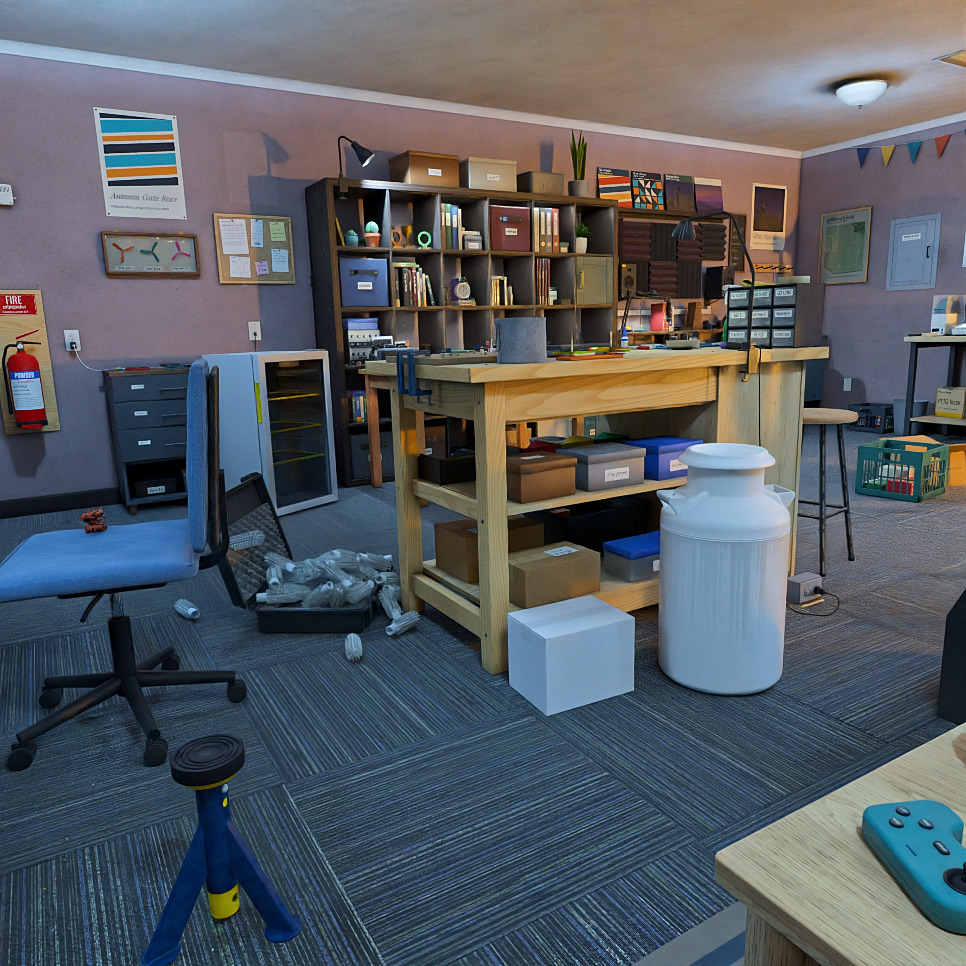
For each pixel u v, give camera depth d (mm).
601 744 1750
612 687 1964
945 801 781
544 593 2181
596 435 2949
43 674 2200
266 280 4656
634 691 1998
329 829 1479
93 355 4250
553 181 5188
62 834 1487
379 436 4620
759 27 3905
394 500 4315
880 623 2394
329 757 1729
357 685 2076
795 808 1502
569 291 5394
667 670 2039
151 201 4273
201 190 4398
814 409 2999
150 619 2606
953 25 3953
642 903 1268
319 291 4660
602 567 2517
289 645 2355
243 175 4502
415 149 5021
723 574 1877
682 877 1324
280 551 2857
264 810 1543
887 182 6255
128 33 3751
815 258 6909
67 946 1212
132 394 4009
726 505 1888
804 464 5031
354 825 1489
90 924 1256
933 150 5914
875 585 2733
